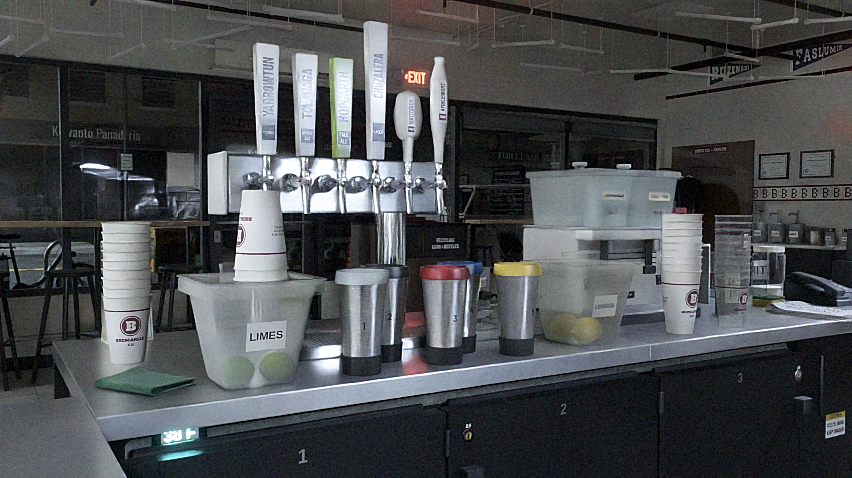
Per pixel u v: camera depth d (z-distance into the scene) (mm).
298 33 6579
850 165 7197
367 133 1670
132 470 1132
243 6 6315
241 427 1272
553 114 8252
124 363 1459
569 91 8265
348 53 6840
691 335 1827
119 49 5819
